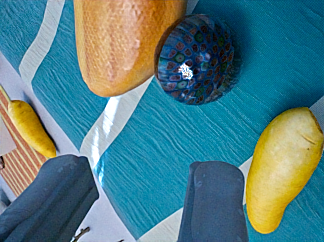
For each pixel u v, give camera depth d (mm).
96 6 162
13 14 350
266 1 164
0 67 493
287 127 155
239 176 55
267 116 201
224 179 54
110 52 180
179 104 251
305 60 165
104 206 450
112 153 337
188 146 266
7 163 743
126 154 327
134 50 174
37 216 51
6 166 767
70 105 339
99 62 188
